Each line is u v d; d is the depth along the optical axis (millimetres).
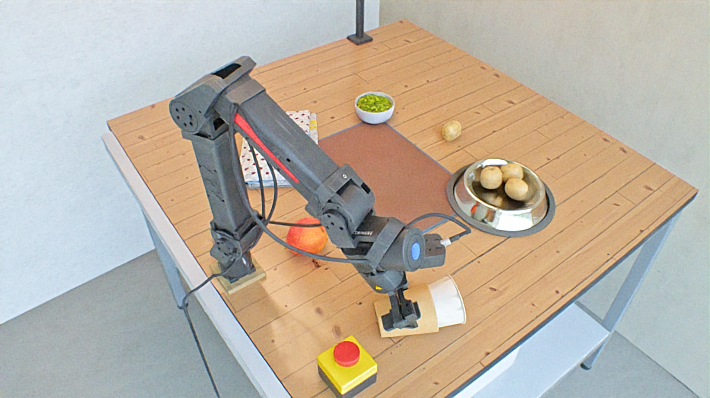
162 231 1109
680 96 1331
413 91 1505
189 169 1251
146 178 1226
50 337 1805
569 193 1204
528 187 1190
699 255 1468
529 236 1106
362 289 1005
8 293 1789
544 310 971
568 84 1604
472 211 1133
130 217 1963
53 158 1646
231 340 923
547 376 1476
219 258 951
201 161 819
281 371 878
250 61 733
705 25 1202
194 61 1785
